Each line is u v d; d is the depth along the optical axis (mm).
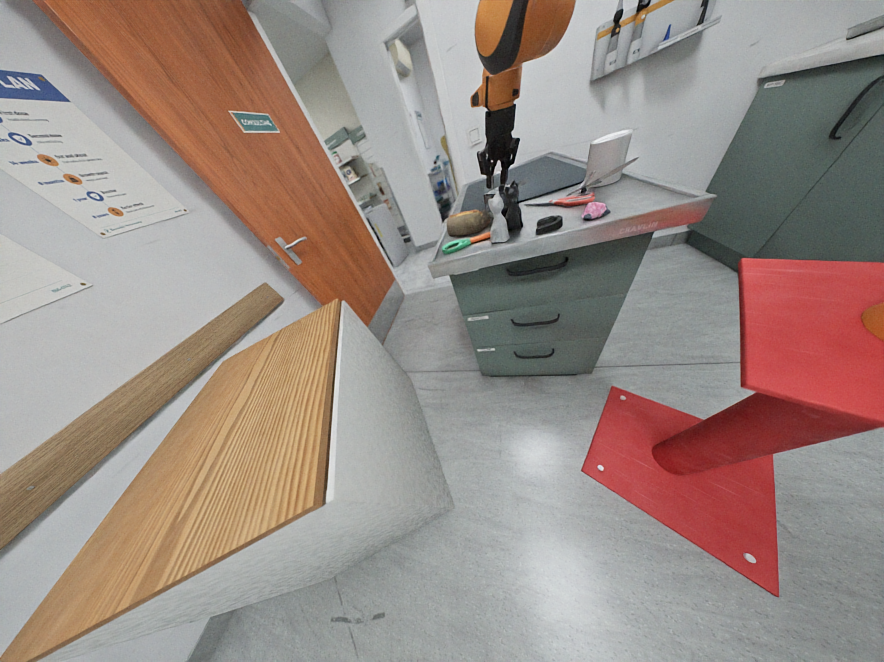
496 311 692
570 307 617
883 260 589
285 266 1041
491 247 476
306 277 1122
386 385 799
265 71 1001
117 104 643
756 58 782
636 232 382
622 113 978
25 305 484
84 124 581
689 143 1004
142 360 654
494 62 306
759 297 300
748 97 858
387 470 470
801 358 232
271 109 1015
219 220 887
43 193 516
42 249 511
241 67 894
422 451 783
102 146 610
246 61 916
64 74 555
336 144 3162
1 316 456
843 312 247
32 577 453
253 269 1002
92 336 571
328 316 739
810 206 729
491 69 321
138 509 380
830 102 648
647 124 987
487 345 846
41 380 495
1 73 472
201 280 815
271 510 287
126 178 651
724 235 1048
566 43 856
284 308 1133
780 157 793
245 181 873
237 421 475
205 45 772
